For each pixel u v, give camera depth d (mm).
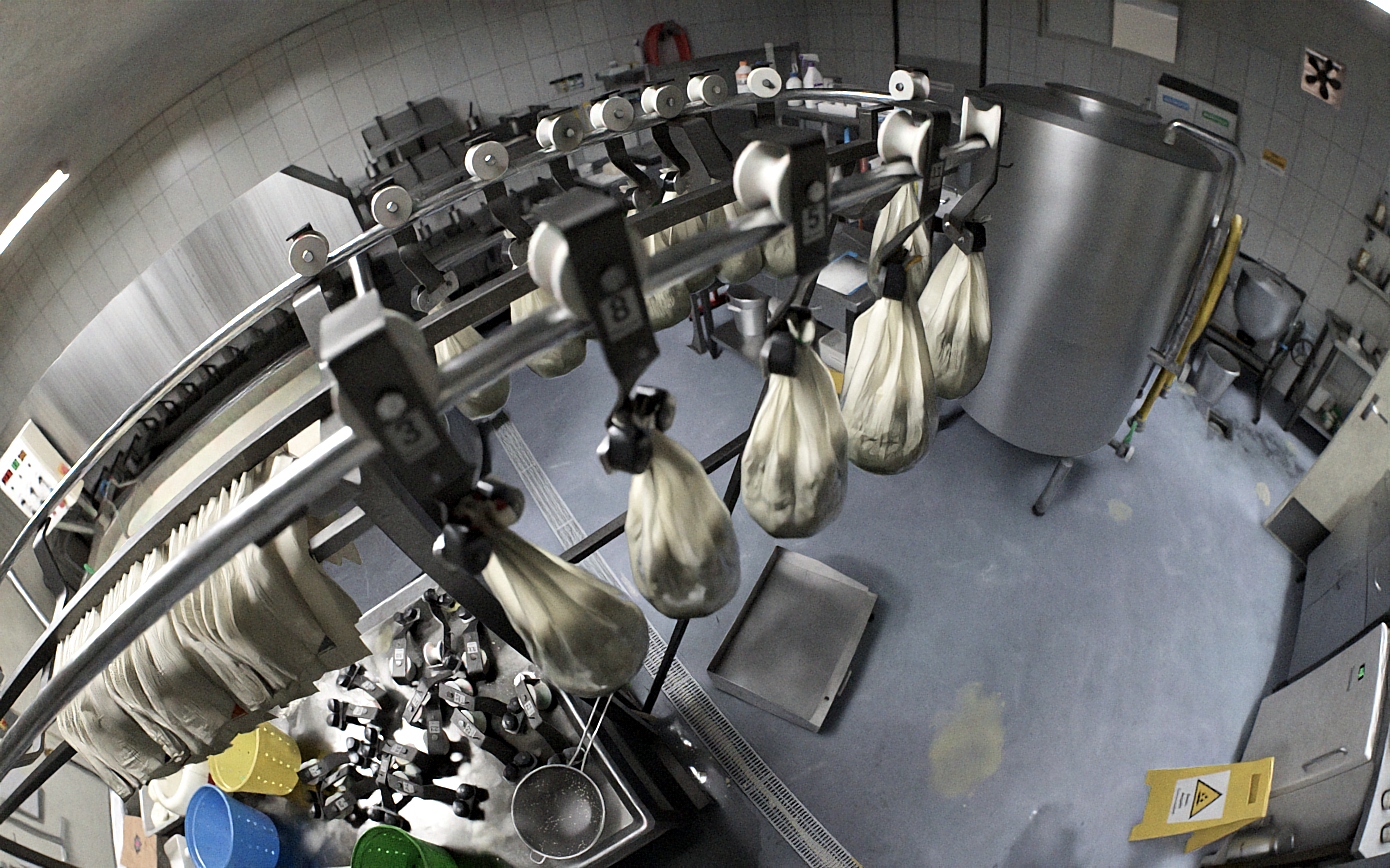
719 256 349
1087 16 2037
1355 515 855
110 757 241
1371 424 773
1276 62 972
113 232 1593
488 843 788
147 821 594
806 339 453
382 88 2493
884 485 2292
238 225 1299
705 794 1404
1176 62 1697
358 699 1046
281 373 2486
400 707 1030
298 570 427
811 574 1864
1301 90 912
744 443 1045
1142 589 1599
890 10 3298
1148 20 1669
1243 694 1074
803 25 4086
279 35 1729
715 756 1580
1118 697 1335
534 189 3614
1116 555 1750
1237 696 1084
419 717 956
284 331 2775
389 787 853
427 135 2909
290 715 1001
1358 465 876
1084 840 1011
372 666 1118
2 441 674
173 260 1154
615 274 280
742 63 2008
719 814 1421
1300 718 661
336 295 645
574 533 2396
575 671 471
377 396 231
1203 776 805
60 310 1441
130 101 991
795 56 2313
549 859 764
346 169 2665
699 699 1746
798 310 472
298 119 2227
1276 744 716
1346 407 1470
